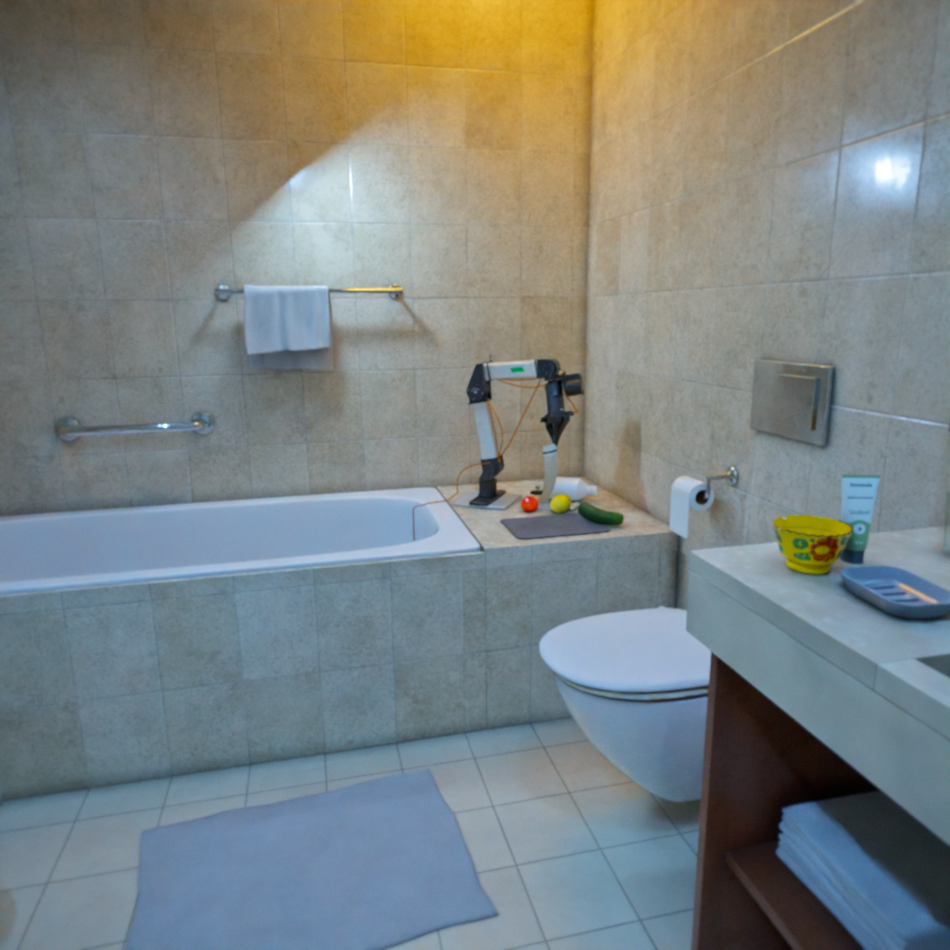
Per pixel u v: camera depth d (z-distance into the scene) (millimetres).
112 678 1790
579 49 2455
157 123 2209
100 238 2239
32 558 2309
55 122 2146
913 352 1245
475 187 2472
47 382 2291
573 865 1561
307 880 1524
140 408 2372
